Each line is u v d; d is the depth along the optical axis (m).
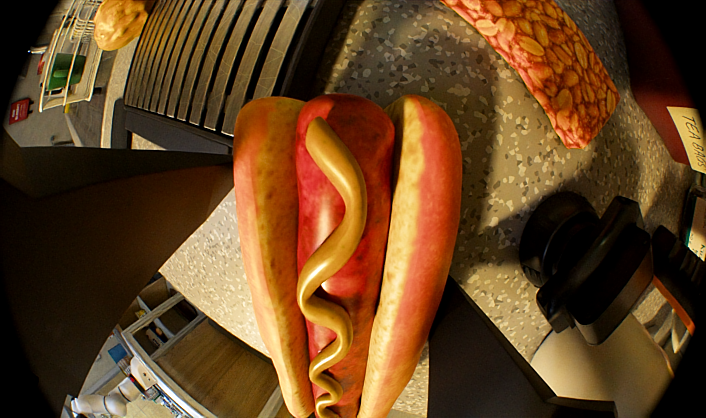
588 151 0.056
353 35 0.071
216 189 0.050
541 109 0.060
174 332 1.526
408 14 0.063
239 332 0.139
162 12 0.067
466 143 0.072
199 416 0.541
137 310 1.268
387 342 0.050
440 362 0.058
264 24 0.060
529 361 0.087
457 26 0.060
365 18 0.067
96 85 0.150
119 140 0.126
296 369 0.064
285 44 0.060
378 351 0.053
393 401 0.071
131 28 0.066
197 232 0.121
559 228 0.056
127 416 4.756
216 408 0.864
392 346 0.051
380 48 0.070
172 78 0.077
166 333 1.209
